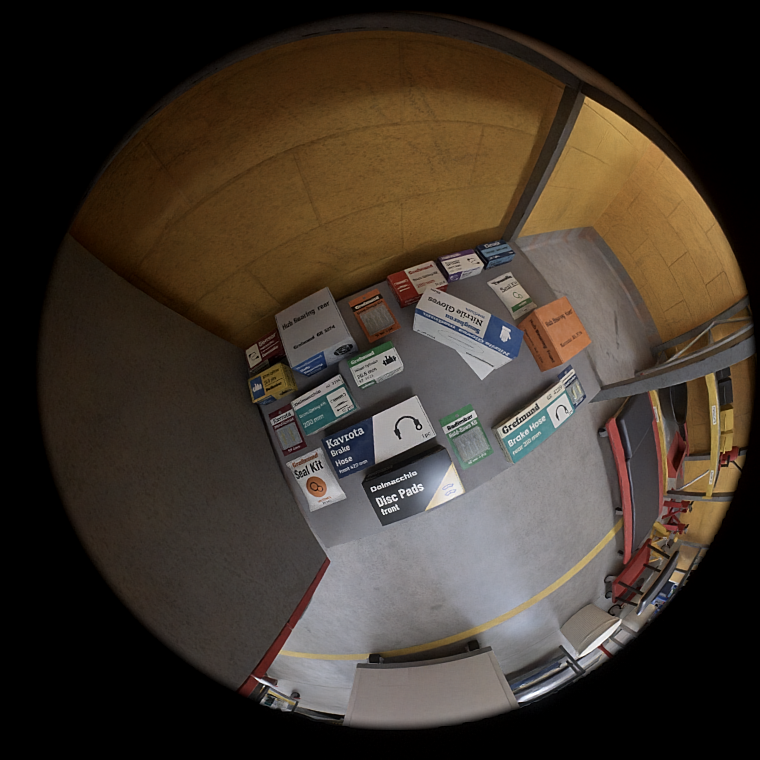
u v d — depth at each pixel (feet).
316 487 1.520
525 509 2.003
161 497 0.453
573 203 1.901
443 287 1.836
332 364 1.796
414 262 2.267
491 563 1.846
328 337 1.506
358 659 1.295
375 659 1.205
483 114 0.698
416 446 1.640
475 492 2.095
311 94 0.394
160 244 0.646
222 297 1.386
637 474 1.613
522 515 1.987
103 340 0.341
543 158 0.995
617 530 1.691
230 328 1.757
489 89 0.463
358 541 1.987
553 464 2.112
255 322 1.908
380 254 1.923
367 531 1.481
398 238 1.808
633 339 2.456
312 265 1.659
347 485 1.577
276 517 1.175
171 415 0.736
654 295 1.978
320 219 1.269
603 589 1.285
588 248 2.917
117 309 0.437
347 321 1.887
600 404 2.244
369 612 1.686
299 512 1.468
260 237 1.142
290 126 0.541
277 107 0.391
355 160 0.929
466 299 1.915
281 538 1.075
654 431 1.745
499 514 2.013
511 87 0.401
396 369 1.614
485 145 0.993
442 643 1.431
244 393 1.577
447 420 1.674
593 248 2.929
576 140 0.783
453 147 0.994
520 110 0.609
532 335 1.673
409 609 1.698
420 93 0.530
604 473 2.004
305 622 1.569
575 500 1.962
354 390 1.749
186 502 0.581
